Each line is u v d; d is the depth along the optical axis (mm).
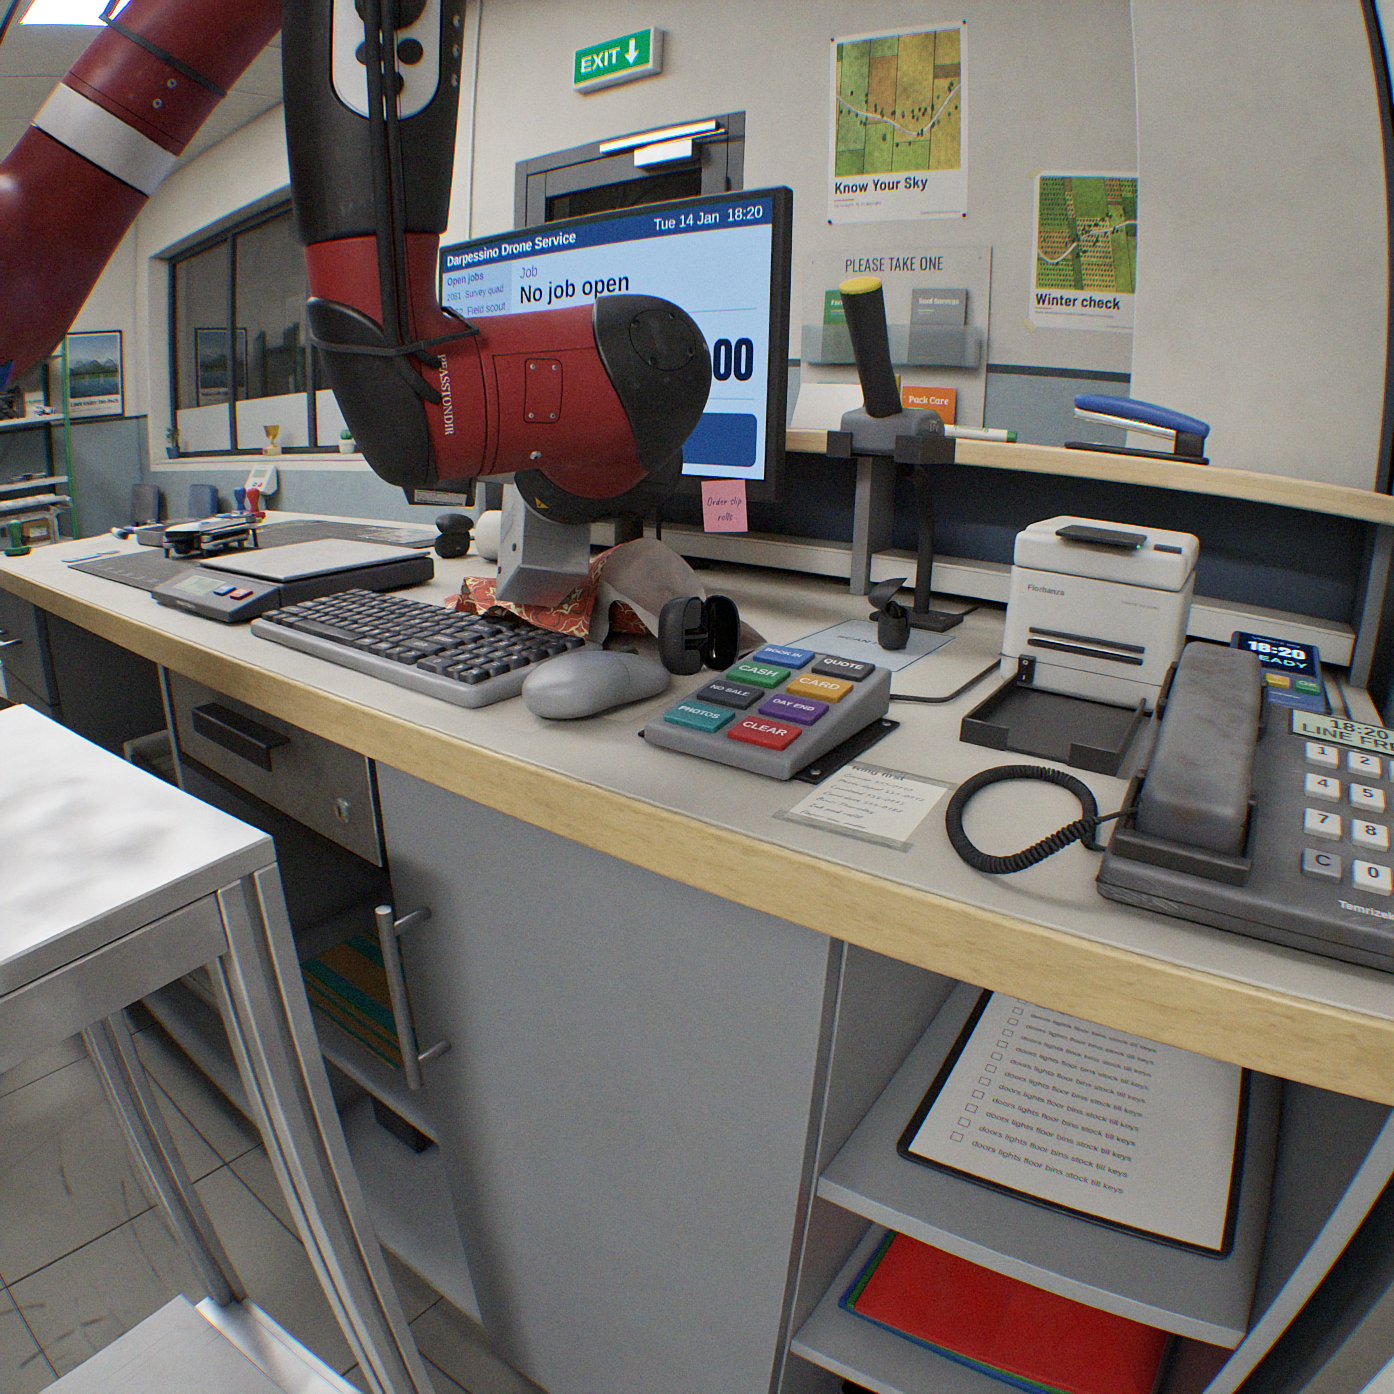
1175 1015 307
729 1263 530
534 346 404
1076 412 807
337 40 288
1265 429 834
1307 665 583
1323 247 733
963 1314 547
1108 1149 493
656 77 2404
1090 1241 428
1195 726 355
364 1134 1155
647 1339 628
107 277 4681
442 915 604
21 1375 691
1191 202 804
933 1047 608
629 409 429
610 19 2425
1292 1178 404
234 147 3848
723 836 417
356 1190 509
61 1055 1339
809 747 482
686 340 431
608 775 477
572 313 424
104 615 879
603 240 825
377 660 637
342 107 304
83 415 4826
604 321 418
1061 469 756
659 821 438
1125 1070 565
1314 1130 399
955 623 844
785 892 404
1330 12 614
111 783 471
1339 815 342
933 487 972
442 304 979
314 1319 939
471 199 2967
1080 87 1755
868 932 383
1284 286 774
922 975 577
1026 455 772
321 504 3995
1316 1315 338
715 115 2338
